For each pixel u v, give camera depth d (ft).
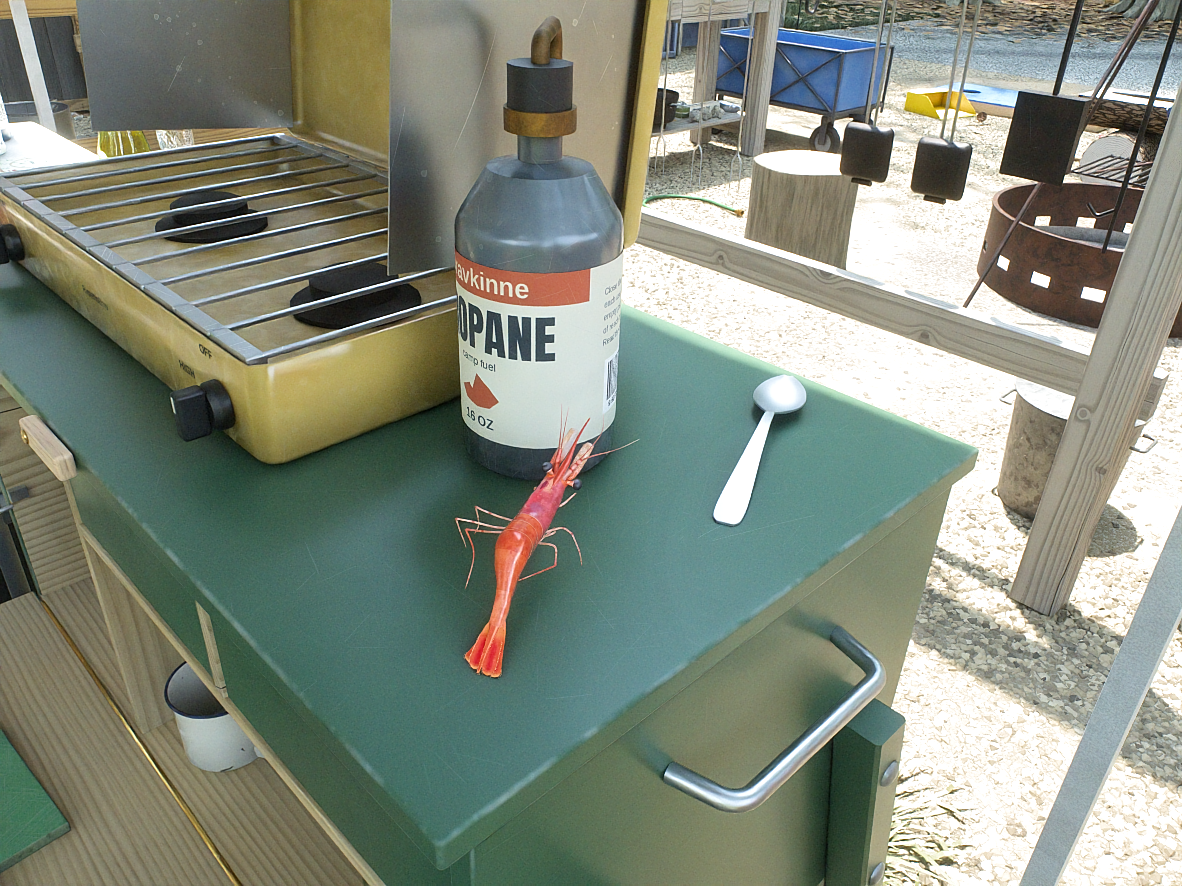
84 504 2.489
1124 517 7.100
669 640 1.487
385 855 1.622
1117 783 4.951
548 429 1.808
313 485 1.838
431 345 2.036
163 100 3.030
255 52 3.176
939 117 20.081
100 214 2.952
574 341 1.729
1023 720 5.298
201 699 3.048
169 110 3.055
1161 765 5.061
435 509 1.780
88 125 17.200
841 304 6.754
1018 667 5.678
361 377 1.937
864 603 2.003
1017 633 5.953
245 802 2.825
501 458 1.859
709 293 10.862
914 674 5.598
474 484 1.859
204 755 2.868
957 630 5.943
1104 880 4.447
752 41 16.694
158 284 2.076
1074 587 6.381
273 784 2.884
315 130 3.357
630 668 1.431
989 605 6.187
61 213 2.495
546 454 1.838
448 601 1.552
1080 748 2.433
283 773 1.909
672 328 2.560
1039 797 4.851
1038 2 45.217
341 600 1.546
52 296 2.619
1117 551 6.722
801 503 1.837
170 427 2.015
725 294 10.853
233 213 2.805
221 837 2.719
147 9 2.896
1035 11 40.227
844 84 15.875
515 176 1.634
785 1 29.135
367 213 2.582
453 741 1.298
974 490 7.372
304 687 1.376
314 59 3.251
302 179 3.353
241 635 1.478
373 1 2.930
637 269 11.490
